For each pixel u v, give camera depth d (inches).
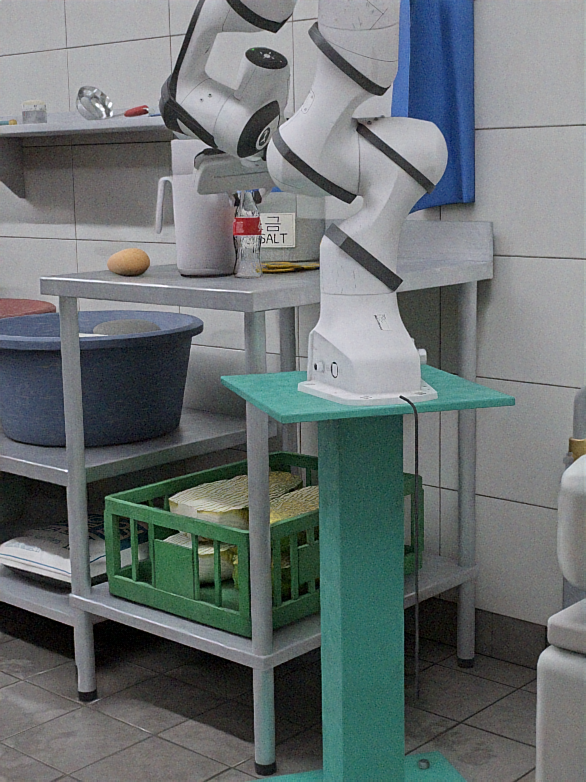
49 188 138.50
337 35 66.57
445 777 85.77
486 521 105.99
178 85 78.28
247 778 87.19
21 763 90.03
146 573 101.26
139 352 108.02
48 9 134.34
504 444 103.70
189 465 129.65
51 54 135.06
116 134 129.94
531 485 102.51
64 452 107.66
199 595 91.96
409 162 69.83
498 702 98.62
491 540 105.92
